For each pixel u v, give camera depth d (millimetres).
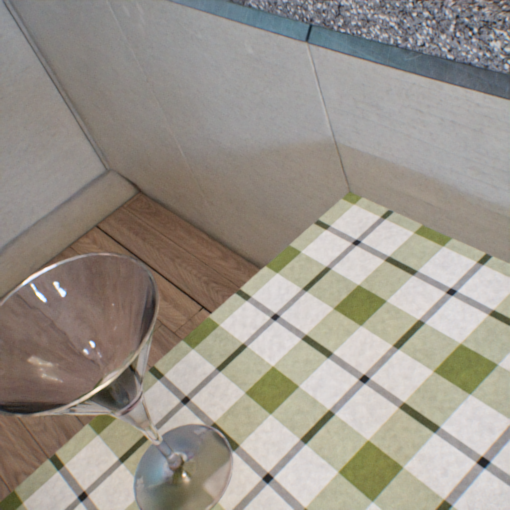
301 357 568
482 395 501
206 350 604
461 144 713
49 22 1423
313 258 638
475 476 465
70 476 560
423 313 562
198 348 608
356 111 812
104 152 1788
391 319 567
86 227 1948
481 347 526
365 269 611
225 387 571
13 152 1672
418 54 690
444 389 512
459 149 720
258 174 1144
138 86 1288
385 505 469
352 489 483
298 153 989
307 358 566
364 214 657
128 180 1972
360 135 839
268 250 1356
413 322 559
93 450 570
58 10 1337
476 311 549
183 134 1279
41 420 1551
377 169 861
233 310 625
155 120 1342
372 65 734
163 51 1103
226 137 1141
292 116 931
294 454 513
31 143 1690
